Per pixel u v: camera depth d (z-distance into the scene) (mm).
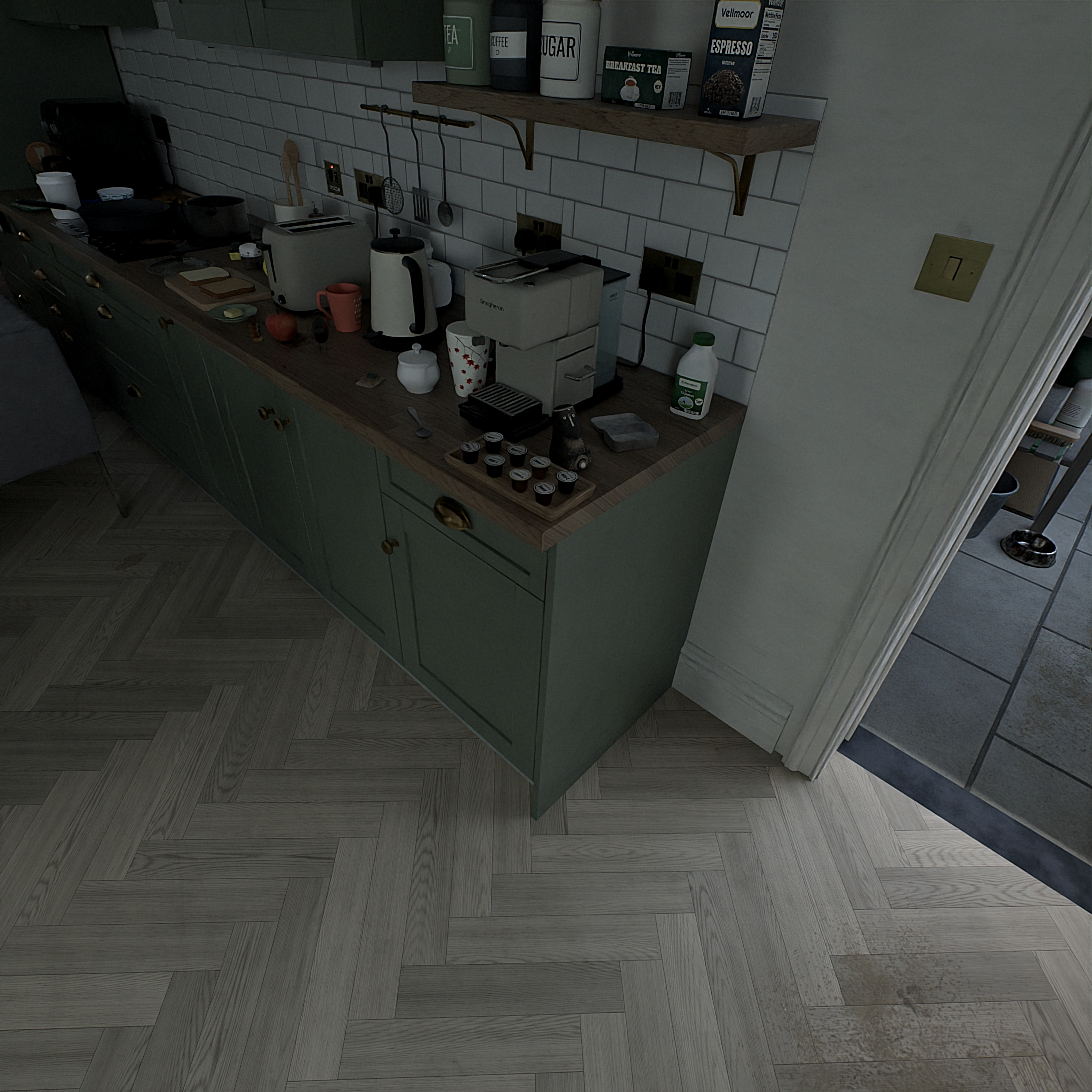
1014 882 1516
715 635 1733
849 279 1132
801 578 1468
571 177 1416
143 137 2537
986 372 1031
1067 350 1105
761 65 948
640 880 1479
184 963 1309
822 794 1670
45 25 2291
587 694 1444
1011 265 971
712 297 1314
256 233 2223
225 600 2117
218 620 2046
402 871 1470
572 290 1116
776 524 1451
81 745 1681
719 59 951
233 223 2154
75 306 2456
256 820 1547
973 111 926
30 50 2451
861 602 1367
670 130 985
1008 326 986
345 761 1680
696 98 1168
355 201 1972
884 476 1239
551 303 1089
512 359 1232
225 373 1725
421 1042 1226
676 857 1525
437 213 1751
